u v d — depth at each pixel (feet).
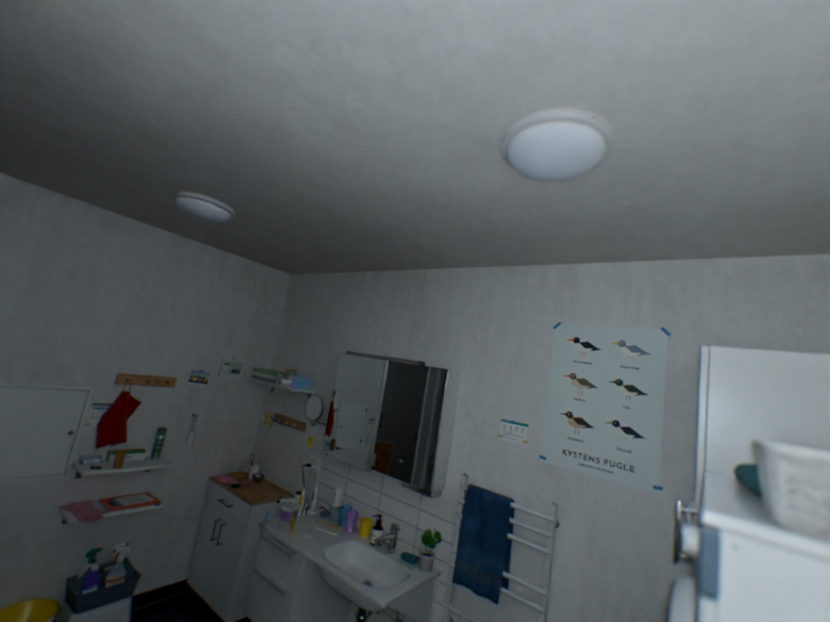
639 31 2.387
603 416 5.925
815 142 3.054
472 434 7.106
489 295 7.548
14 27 3.222
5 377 6.974
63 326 7.580
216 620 8.736
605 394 5.977
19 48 3.474
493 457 6.782
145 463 8.314
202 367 9.692
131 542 8.597
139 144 4.930
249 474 10.118
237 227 7.797
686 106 2.906
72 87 3.936
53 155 5.713
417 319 8.451
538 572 5.967
